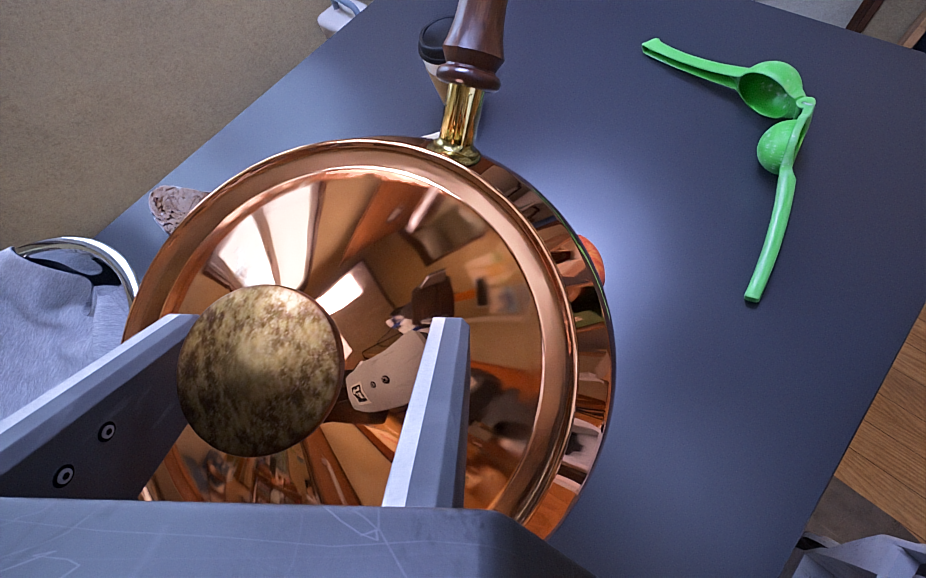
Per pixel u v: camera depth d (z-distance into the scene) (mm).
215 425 86
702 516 330
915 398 998
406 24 641
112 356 90
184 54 892
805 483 328
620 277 421
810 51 500
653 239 433
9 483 65
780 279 396
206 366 87
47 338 483
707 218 433
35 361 473
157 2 814
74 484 75
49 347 481
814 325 375
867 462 962
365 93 592
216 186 563
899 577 464
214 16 895
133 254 536
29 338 475
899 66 472
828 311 378
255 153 577
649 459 352
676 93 506
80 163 864
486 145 519
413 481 60
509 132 521
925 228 394
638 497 342
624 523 336
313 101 602
